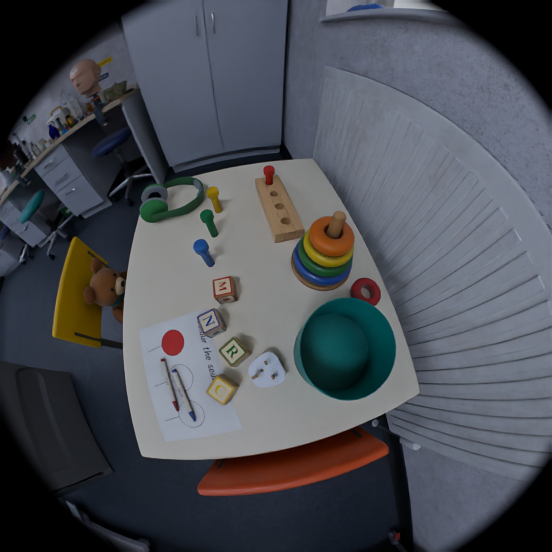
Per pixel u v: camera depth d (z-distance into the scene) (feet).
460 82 0.378
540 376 0.262
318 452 0.724
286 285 1.096
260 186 1.310
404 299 1.255
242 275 1.108
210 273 1.104
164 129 2.756
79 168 2.150
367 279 1.059
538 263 0.307
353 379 0.890
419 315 1.098
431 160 0.698
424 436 1.010
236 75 2.209
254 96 2.747
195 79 2.026
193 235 1.215
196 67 1.798
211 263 1.094
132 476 1.382
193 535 1.024
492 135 0.411
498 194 0.421
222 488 0.489
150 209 1.108
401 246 1.177
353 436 0.795
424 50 0.399
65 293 0.827
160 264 1.113
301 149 3.159
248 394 0.847
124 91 1.649
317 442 0.844
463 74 0.323
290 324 1.006
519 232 0.372
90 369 2.029
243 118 3.181
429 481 1.024
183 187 1.435
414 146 0.765
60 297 0.770
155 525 0.957
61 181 2.030
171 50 1.272
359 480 1.695
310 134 2.575
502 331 0.496
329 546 1.066
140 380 0.810
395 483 1.601
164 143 3.057
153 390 0.798
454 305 0.796
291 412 0.820
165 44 1.105
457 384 0.766
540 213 0.271
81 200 2.799
